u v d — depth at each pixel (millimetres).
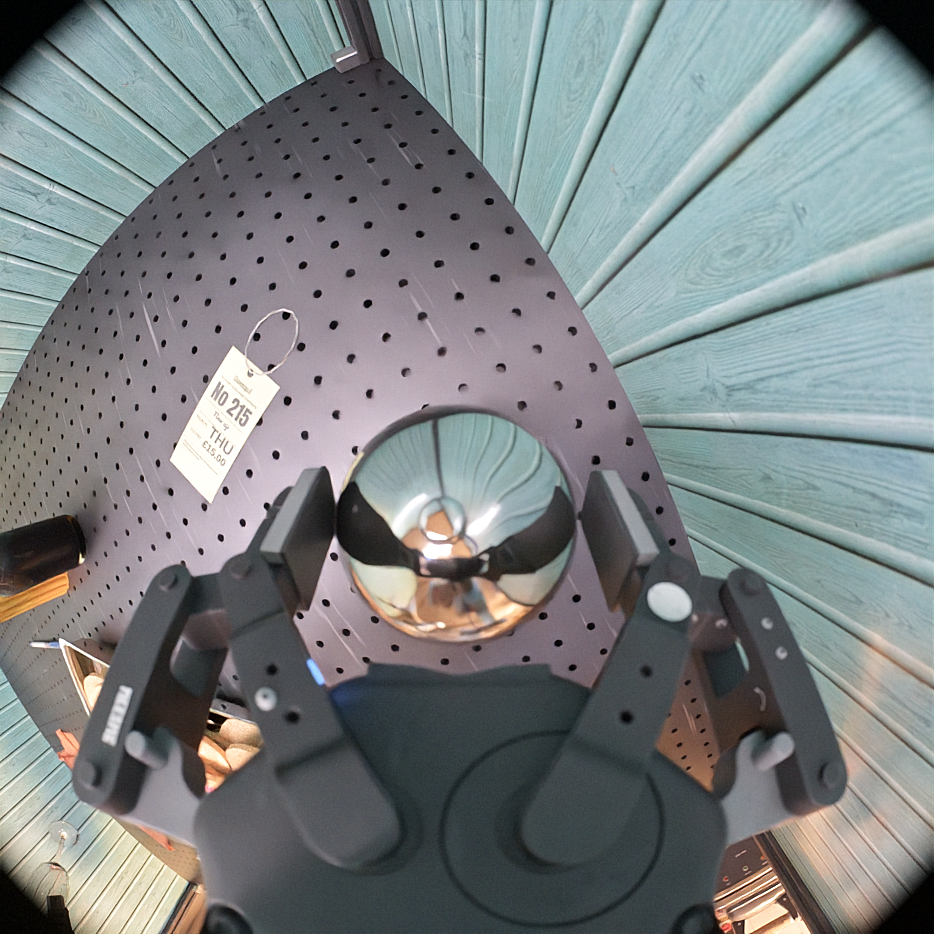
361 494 106
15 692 310
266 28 120
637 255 134
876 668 75
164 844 327
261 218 216
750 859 424
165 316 225
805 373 82
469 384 230
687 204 89
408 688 57
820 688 118
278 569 81
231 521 244
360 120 204
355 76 196
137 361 229
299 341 228
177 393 233
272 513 98
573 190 143
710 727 264
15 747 243
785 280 72
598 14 51
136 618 59
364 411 233
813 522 104
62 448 240
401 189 213
